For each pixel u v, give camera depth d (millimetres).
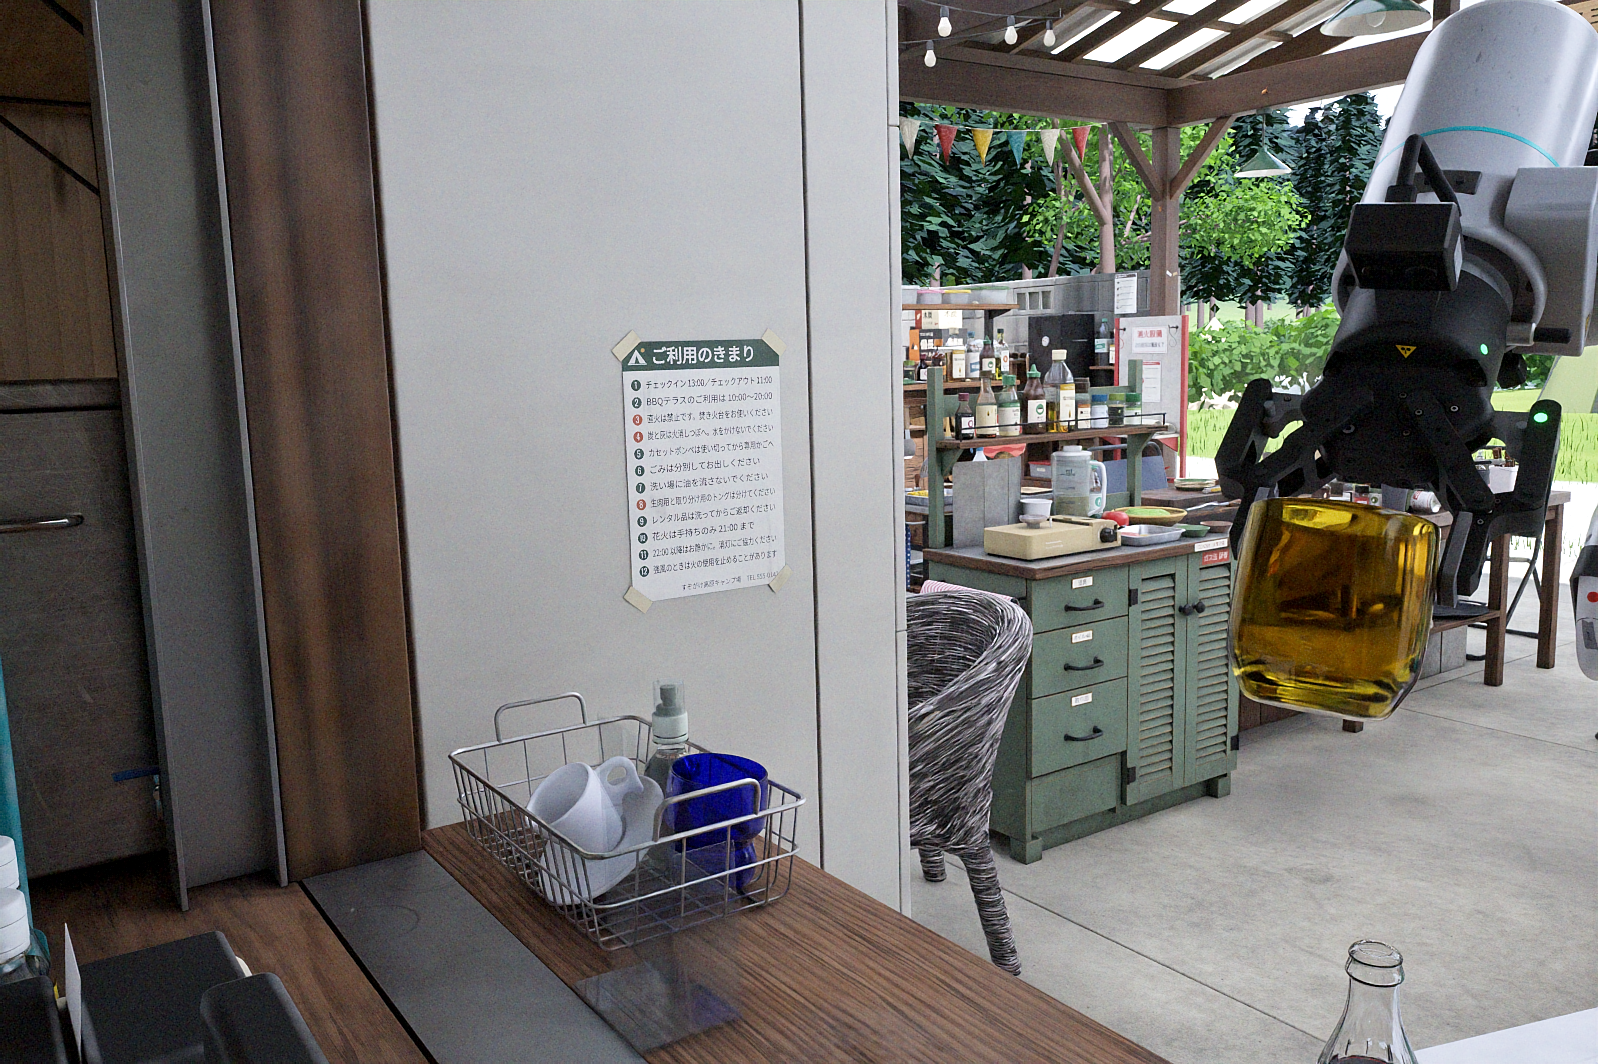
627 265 1400
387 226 1249
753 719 1560
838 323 1570
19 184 1704
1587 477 11111
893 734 1691
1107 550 3392
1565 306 614
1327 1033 2477
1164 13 6754
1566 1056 963
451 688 1336
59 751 1086
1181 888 3150
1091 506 3723
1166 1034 2489
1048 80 6866
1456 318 583
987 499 3497
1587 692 4753
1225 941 2867
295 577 1090
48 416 1055
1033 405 3566
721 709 1531
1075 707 3329
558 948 975
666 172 1415
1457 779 3865
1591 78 661
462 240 1293
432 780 1334
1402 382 598
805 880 1087
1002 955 2728
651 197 1408
